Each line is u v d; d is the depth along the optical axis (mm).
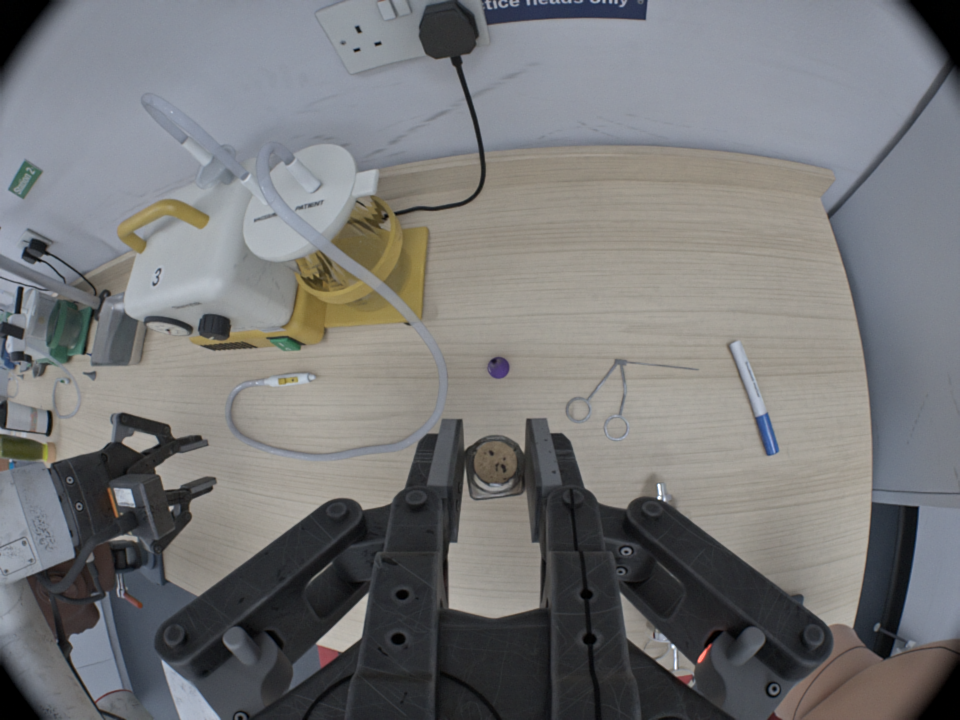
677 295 395
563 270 426
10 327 351
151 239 325
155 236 324
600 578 60
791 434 336
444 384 424
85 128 257
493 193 466
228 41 233
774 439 327
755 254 384
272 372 474
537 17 248
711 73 274
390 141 420
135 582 1326
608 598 55
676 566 66
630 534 79
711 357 374
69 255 542
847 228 394
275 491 437
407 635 50
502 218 455
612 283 412
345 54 276
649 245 413
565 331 411
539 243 439
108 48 170
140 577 1323
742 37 218
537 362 410
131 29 165
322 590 81
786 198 388
